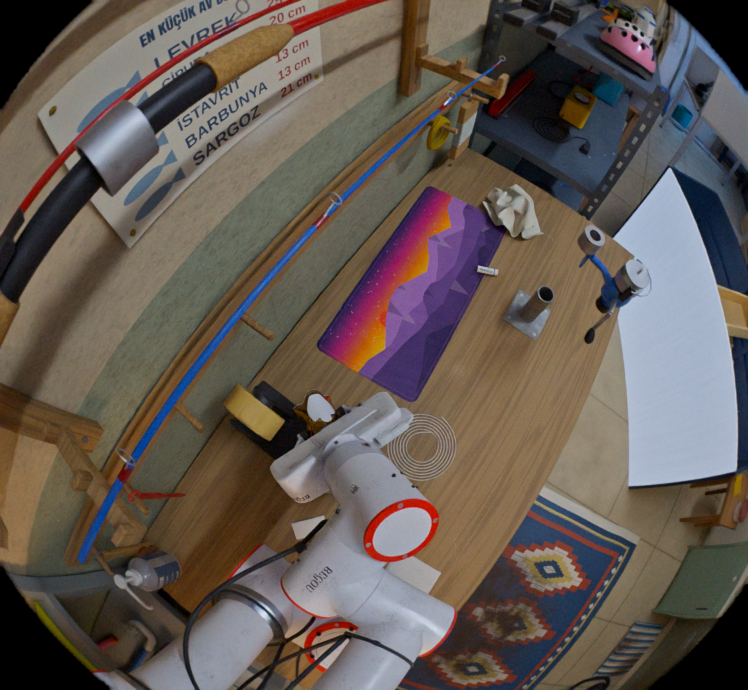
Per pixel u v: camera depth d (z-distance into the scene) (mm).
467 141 885
